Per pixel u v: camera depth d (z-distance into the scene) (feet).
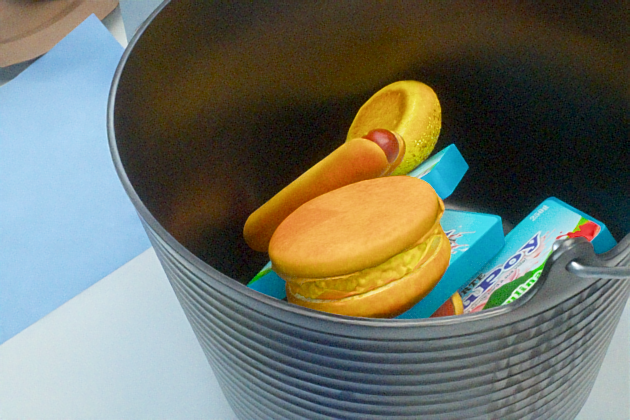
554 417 3.275
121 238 3.912
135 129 3.257
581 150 3.553
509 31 3.550
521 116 3.658
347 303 3.129
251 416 3.344
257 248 3.700
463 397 2.996
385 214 3.162
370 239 3.090
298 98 3.693
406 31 3.638
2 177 4.073
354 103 3.749
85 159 4.093
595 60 3.407
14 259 3.891
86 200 4.001
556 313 2.856
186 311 3.217
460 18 3.587
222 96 3.553
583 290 2.845
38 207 3.997
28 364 3.684
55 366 3.676
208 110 3.530
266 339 2.927
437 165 3.390
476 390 2.984
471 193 3.865
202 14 3.432
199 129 3.519
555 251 2.710
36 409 3.601
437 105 3.576
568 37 3.449
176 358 3.669
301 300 3.203
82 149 4.117
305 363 2.938
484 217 3.535
